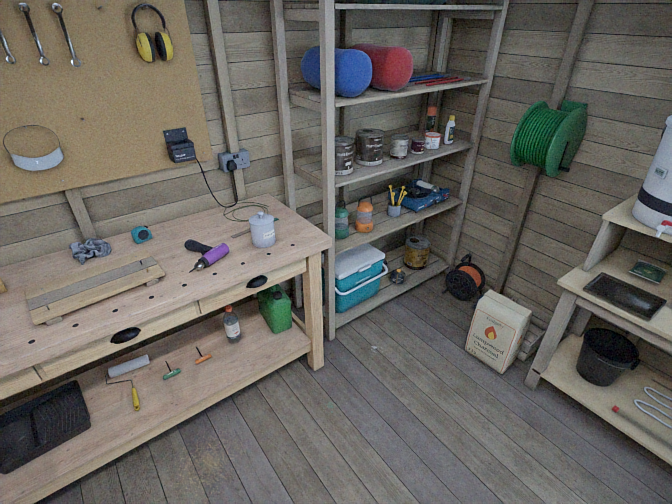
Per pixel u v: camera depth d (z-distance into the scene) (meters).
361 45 1.898
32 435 1.602
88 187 1.628
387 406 2.007
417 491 1.655
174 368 1.906
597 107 1.898
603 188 1.996
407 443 1.837
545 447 1.824
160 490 1.653
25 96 1.328
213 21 1.596
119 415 1.686
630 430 1.740
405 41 2.318
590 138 1.968
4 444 1.569
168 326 1.466
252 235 1.630
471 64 2.355
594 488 1.669
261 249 1.639
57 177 1.490
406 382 2.136
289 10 1.667
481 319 2.138
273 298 2.020
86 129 1.478
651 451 1.676
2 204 1.475
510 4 2.062
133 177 1.720
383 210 2.489
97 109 1.471
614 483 1.687
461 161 2.651
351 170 1.957
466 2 2.252
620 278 1.741
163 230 1.773
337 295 2.376
